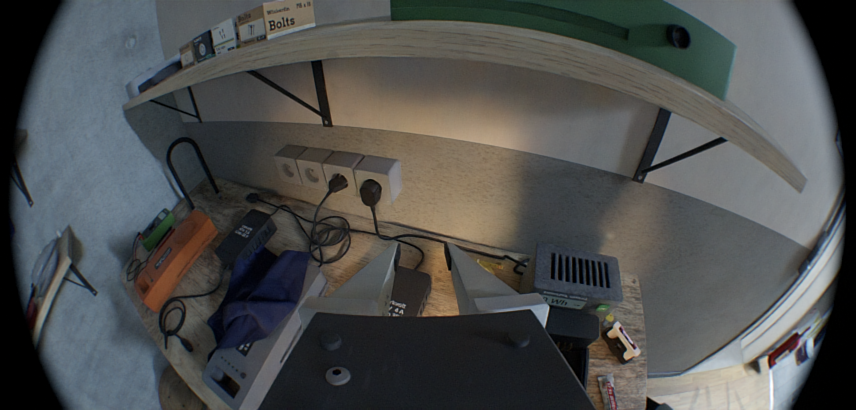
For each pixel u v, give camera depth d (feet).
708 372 2.470
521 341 0.198
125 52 1.119
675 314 1.800
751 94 0.538
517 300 0.302
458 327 0.235
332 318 0.244
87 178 1.044
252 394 0.966
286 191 2.380
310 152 1.830
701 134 0.879
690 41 0.336
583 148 1.261
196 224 1.852
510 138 1.382
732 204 0.960
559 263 1.400
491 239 1.921
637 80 0.368
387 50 0.505
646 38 0.425
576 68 0.409
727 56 0.300
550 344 0.196
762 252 0.931
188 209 2.298
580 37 0.509
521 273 1.744
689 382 2.543
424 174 1.731
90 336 0.837
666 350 2.291
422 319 0.250
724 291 1.366
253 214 2.011
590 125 1.167
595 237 1.596
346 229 2.089
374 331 0.228
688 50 0.375
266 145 2.048
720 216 1.059
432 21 0.571
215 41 0.848
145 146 1.836
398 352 0.200
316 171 1.785
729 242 1.108
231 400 0.873
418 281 1.574
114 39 0.878
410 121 1.509
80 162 0.910
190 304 1.452
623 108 1.035
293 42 0.540
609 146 1.191
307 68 1.451
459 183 1.690
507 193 1.620
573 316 1.263
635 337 1.278
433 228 2.038
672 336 2.052
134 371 1.410
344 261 1.871
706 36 0.313
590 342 1.172
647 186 1.225
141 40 1.268
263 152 2.123
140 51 1.325
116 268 1.496
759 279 1.055
